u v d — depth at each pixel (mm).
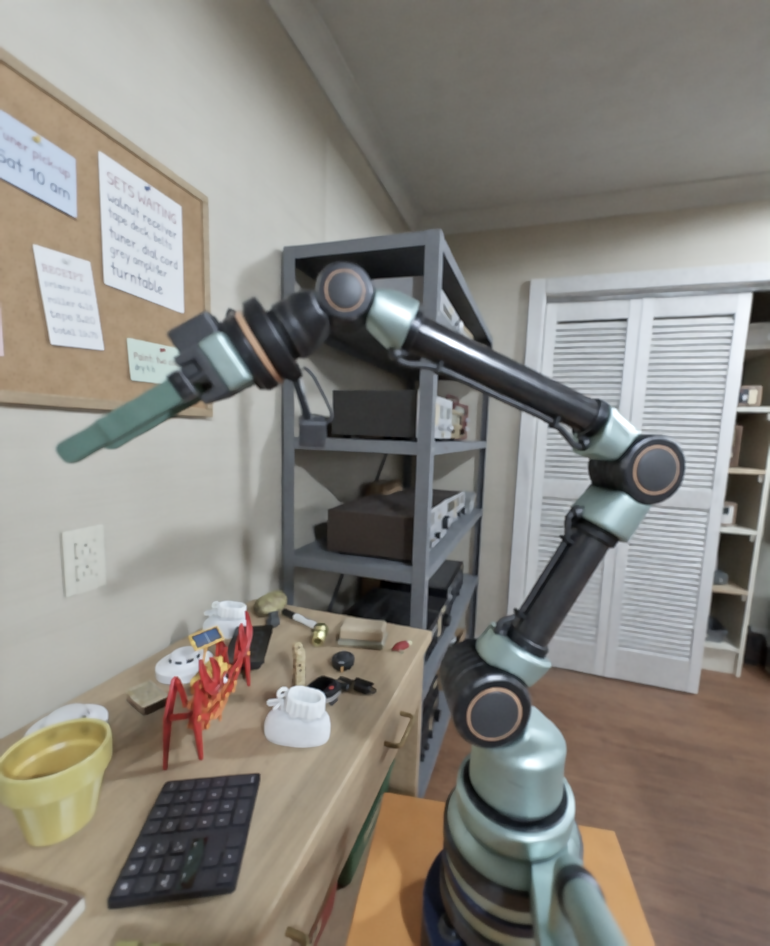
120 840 478
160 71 809
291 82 1192
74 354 689
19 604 651
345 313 328
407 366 355
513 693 374
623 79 1346
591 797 1539
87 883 432
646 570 2196
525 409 371
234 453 1083
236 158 1013
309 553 1315
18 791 436
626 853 1334
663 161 1728
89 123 683
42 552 677
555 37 1214
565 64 1300
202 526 997
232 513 1092
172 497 909
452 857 407
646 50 1243
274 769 586
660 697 2163
